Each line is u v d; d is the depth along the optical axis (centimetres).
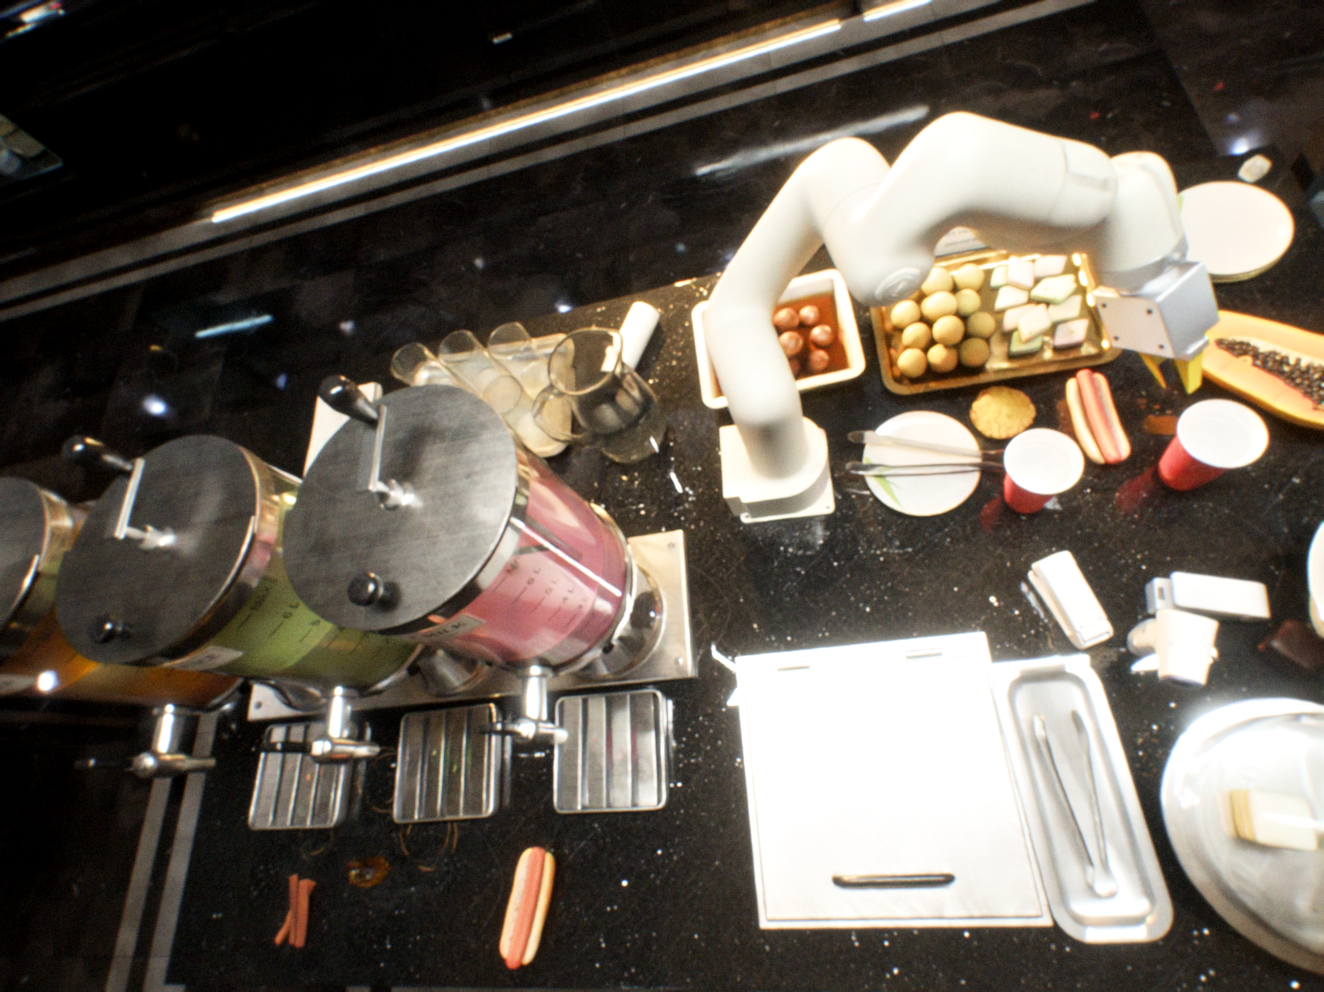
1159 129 201.4
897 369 97.7
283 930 91.5
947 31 238.6
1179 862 69.4
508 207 268.0
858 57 245.8
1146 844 69.5
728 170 243.0
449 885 88.8
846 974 73.6
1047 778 74.8
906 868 74.4
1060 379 91.0
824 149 62.4
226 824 101.1
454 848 90.4
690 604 93.8
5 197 309.4
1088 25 222.6
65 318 325.8
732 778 84.1
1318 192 95.4
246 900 95.9
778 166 237.2
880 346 98.2
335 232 292.6
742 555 94.3
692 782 85.2
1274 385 78.7
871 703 81.4
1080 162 54.1
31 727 237.2
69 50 251.7
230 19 244.9
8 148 303.1
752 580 92.6
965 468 87.4
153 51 253.7
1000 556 84.9
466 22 250.3
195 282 307.4
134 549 58.3
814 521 93.2
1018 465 84.5
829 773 79.9
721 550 95.4
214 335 289.5
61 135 282.9
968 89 226.6
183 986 187.6
